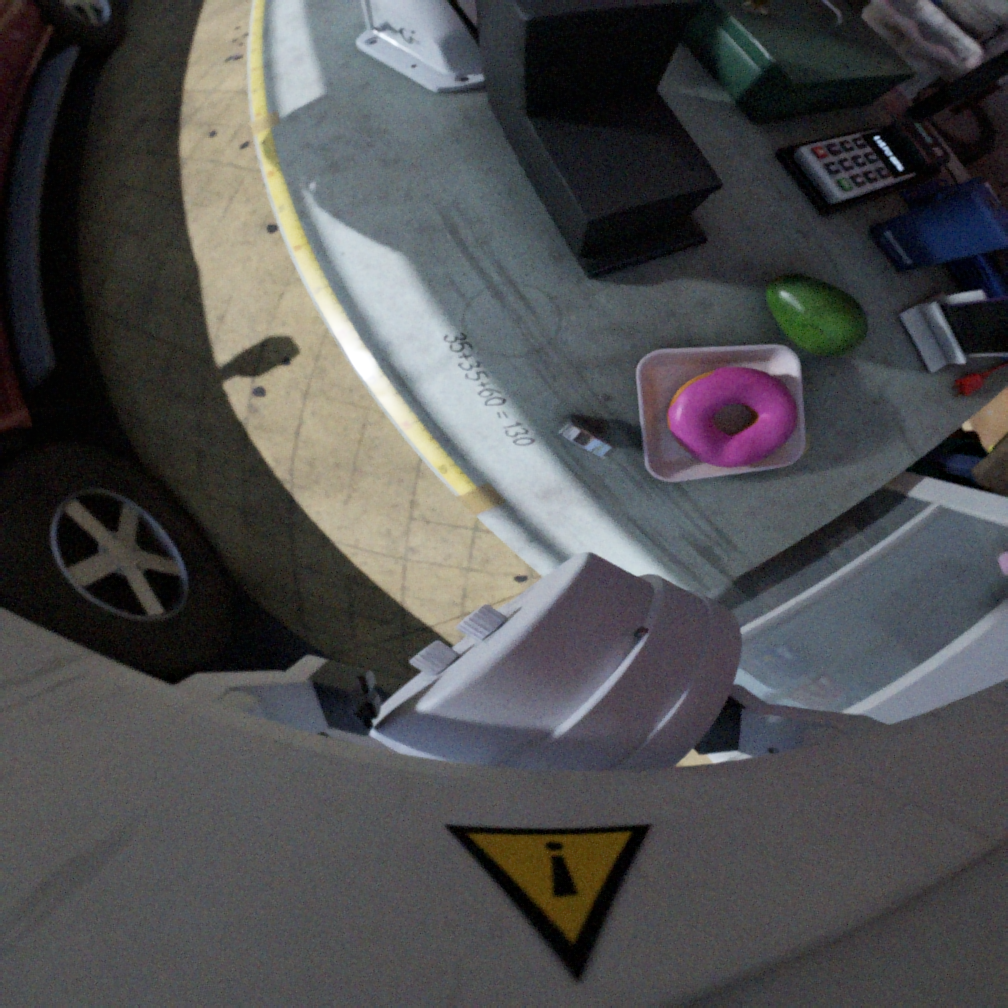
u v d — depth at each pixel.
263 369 0.785
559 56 0.184
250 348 0.777
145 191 0.625
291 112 0.267
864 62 0.376
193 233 0.719
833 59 0.362
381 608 0.769
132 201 0.600
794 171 0.417
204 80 0.677
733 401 0.338
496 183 0.332
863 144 0.421
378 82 0.299
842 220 0.441
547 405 0.327
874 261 0.448
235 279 0.773
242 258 0.784
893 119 0.495
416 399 0.294
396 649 0.740
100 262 0.541
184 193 0.699
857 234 0.445
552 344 0.334
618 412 0.344
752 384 0.342
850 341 0.351
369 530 0.818
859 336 0.353
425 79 0.307
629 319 0.357
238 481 0.702
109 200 0.543
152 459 0.579
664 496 0.347
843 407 0.414
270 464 0.752
